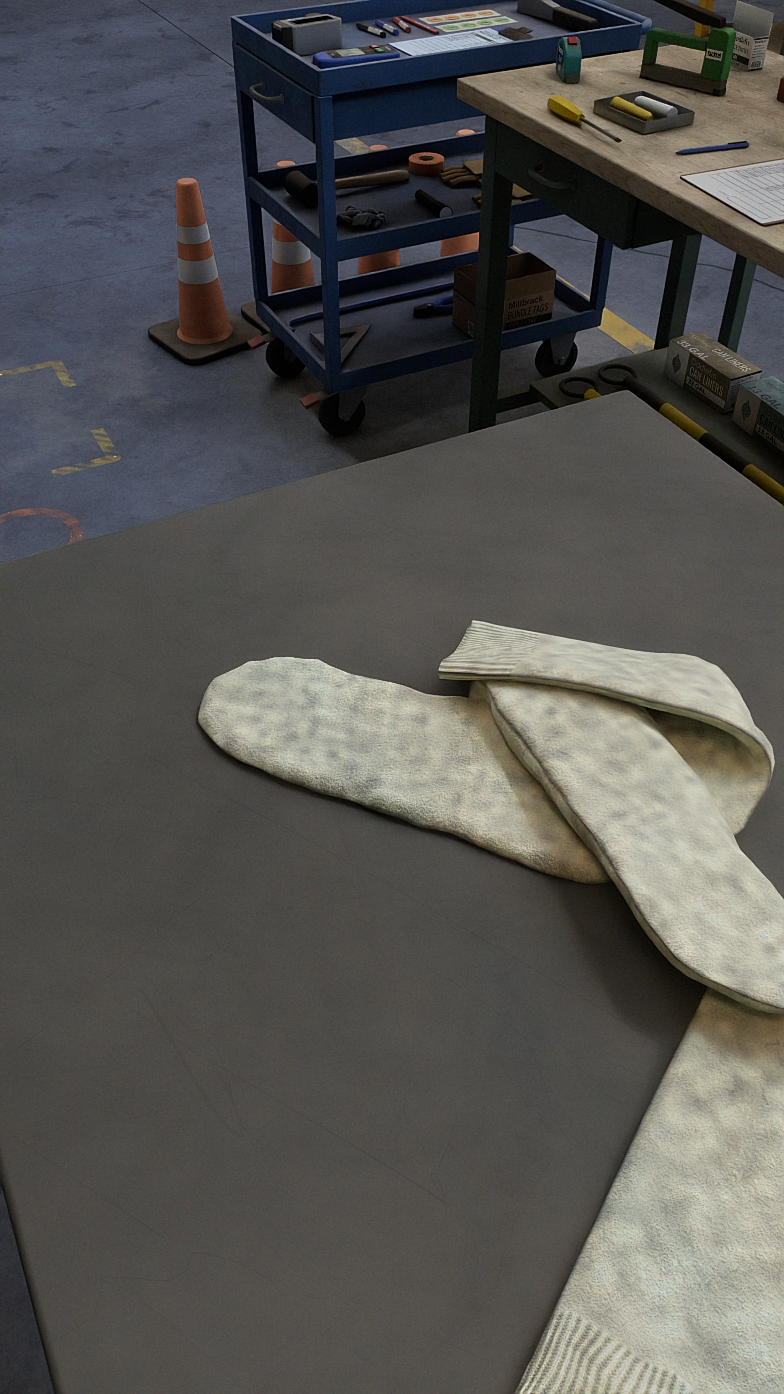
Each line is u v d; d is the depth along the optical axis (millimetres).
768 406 2487
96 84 5221
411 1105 325
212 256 3179
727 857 358
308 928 369
